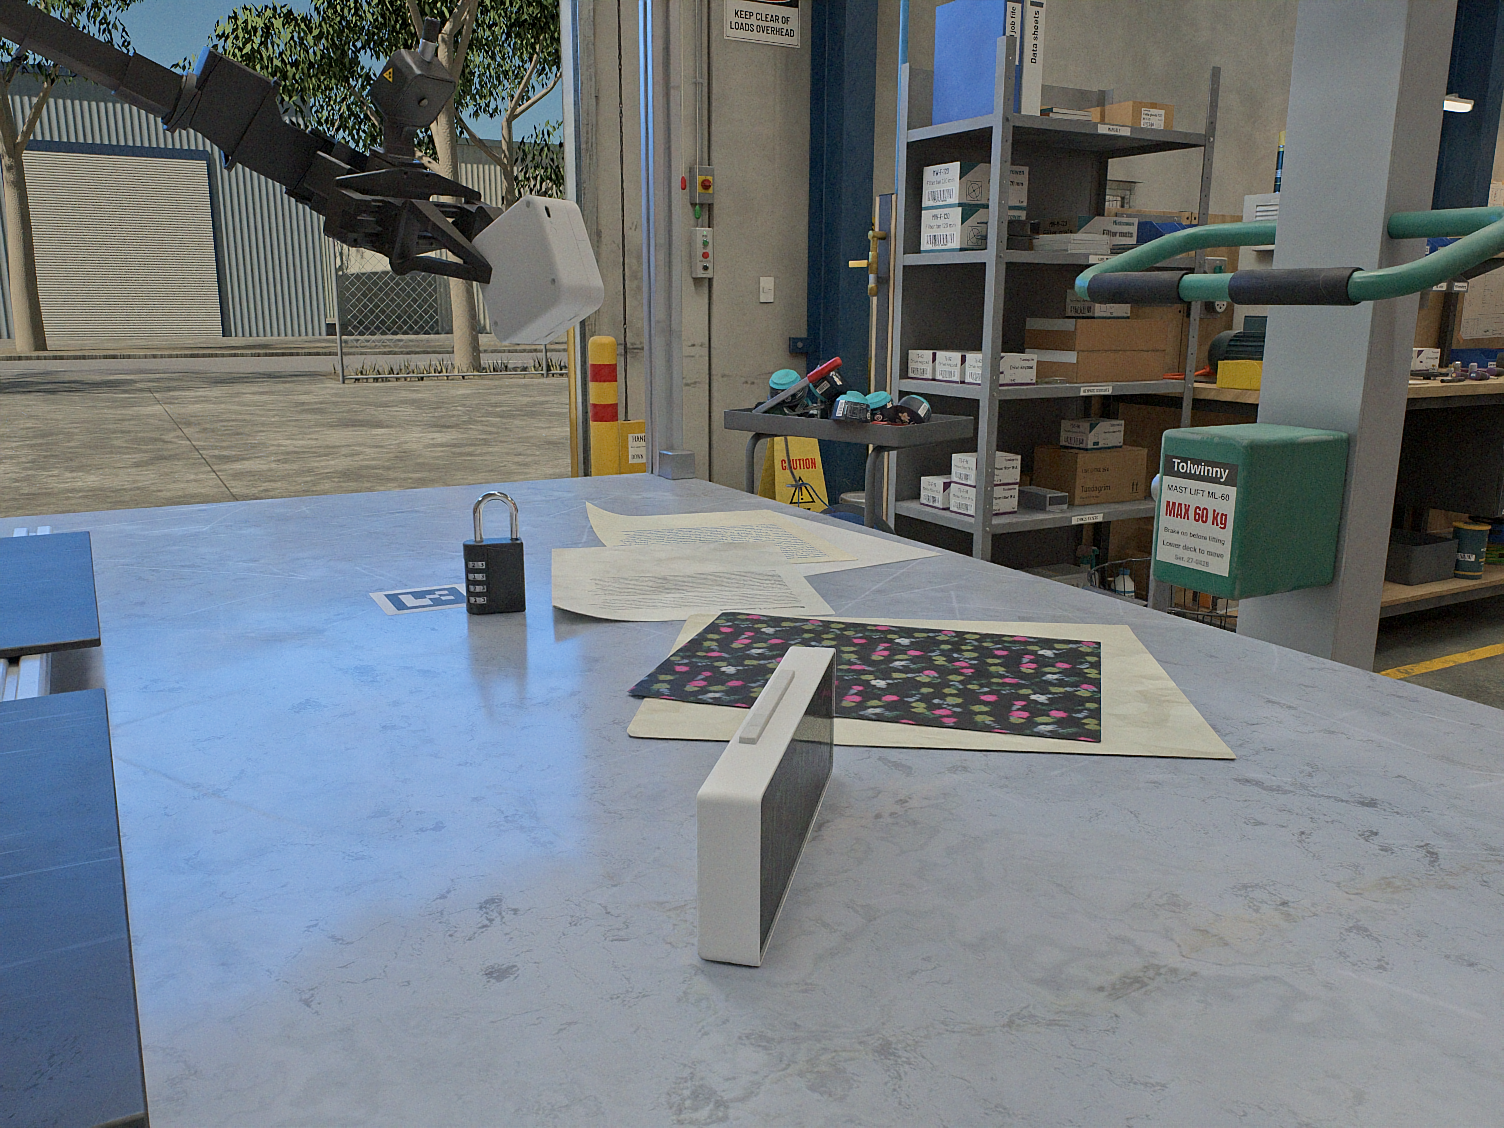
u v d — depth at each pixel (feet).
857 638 2.746
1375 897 1.577
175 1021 1.289
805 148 18.502
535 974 1.383
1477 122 25.591
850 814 1.821
